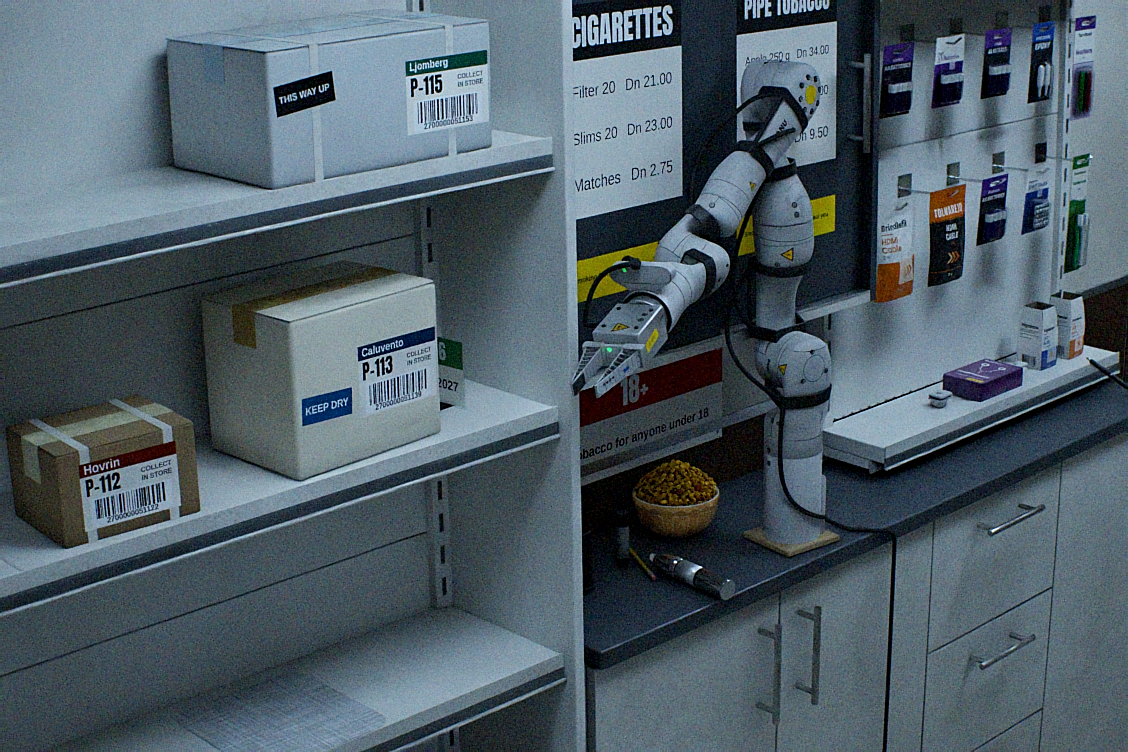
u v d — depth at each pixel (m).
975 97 3.551
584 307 2.758
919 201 3.490
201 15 2.373
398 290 2.393
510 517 2.713
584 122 2.684
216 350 2.385
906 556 3.201
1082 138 3.930
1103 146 3.996
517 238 2.573
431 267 2.701
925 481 3.310
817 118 3.061
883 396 3.531
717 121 2.873
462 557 2.817
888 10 3.319
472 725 2.893
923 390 3.600
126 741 2.447
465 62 2.367
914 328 3.557
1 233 2.039
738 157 2.768
